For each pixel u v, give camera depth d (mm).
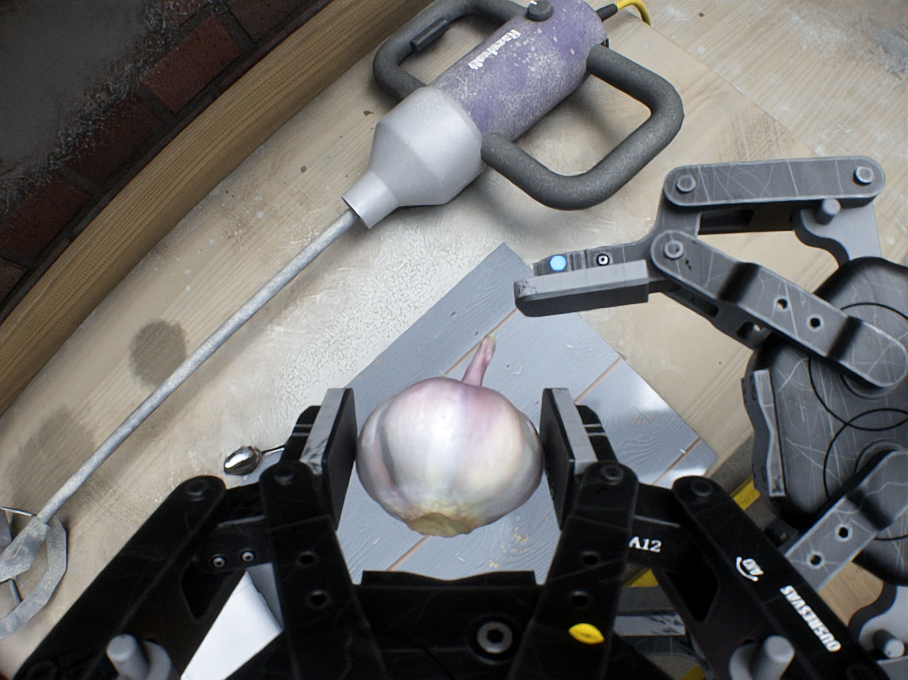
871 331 108
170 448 527
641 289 142
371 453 143
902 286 114
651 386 461
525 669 65
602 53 460
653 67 525
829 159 124
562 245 501
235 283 553
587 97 530
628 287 140
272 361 526
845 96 613
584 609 76
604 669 64
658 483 439
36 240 497
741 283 124
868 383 108
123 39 412
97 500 530
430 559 458
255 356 531
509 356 484
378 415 149
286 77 536
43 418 564
